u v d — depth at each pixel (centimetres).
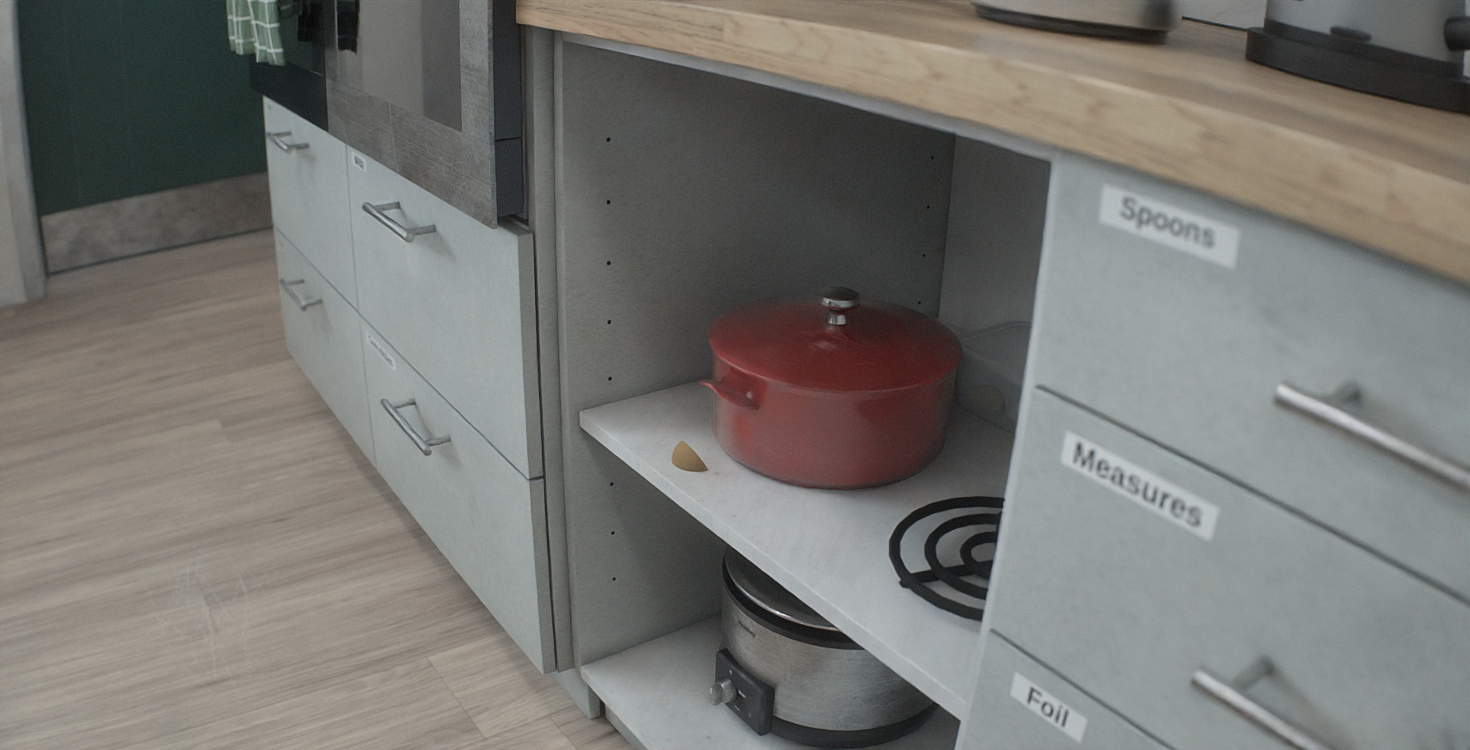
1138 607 54.9
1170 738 54.2
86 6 267.5
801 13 69.4
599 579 124.7
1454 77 57.9
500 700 138.1
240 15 158.2
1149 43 69.5
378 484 188.5
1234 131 42.4
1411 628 40.8
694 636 134.1
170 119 296.7
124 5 274.6
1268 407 46.0
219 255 308.2
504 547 128.3
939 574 85.4
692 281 117.2
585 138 103.5
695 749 115.1
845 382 96.1
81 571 156.4
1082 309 54.4
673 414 114.4
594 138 104.1
